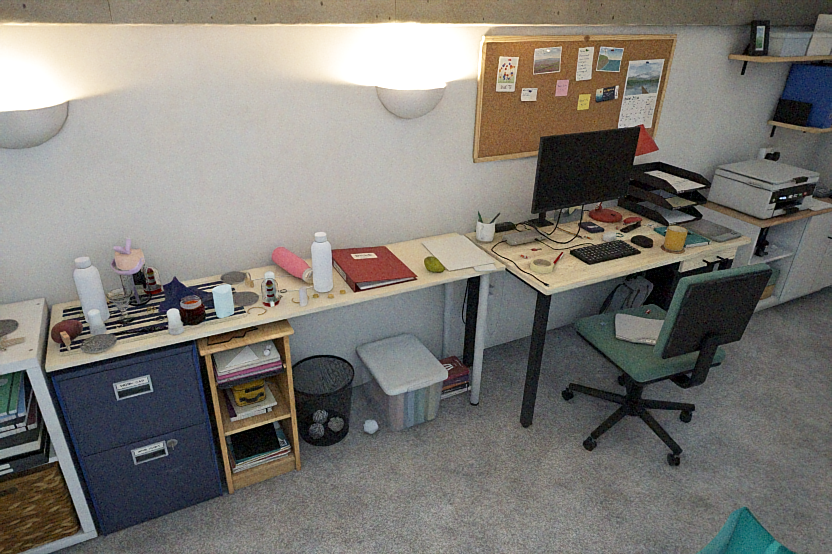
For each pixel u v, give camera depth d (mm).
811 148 3717
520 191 2705
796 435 2499
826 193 3433
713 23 2767
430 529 2012
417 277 2182
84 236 1895
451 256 2346
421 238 2530
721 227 2695
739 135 3308
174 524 2005
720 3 2733
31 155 1731
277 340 2067
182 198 1991
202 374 2226
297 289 2063
